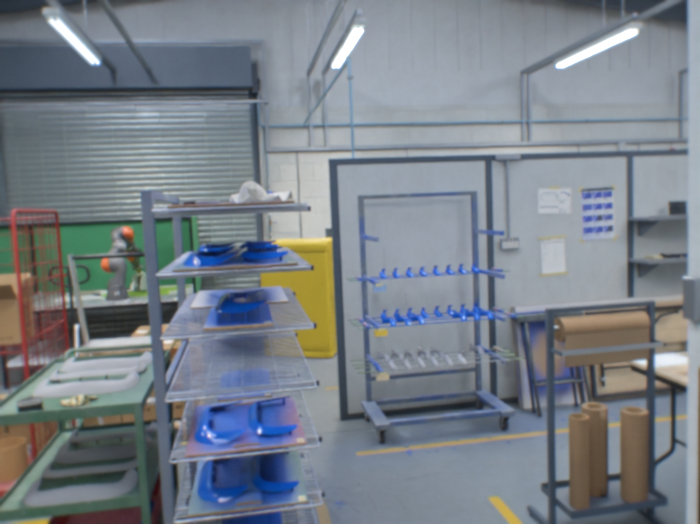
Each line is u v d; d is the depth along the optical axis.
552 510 2.939
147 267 2.207
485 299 4.857
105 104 7.283
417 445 4.173
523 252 4.883
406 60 8.417
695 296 1.263
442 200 4.734
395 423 4.195
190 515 2.215
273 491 2.342
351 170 4.594
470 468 3.773
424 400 4.717
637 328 2.899
